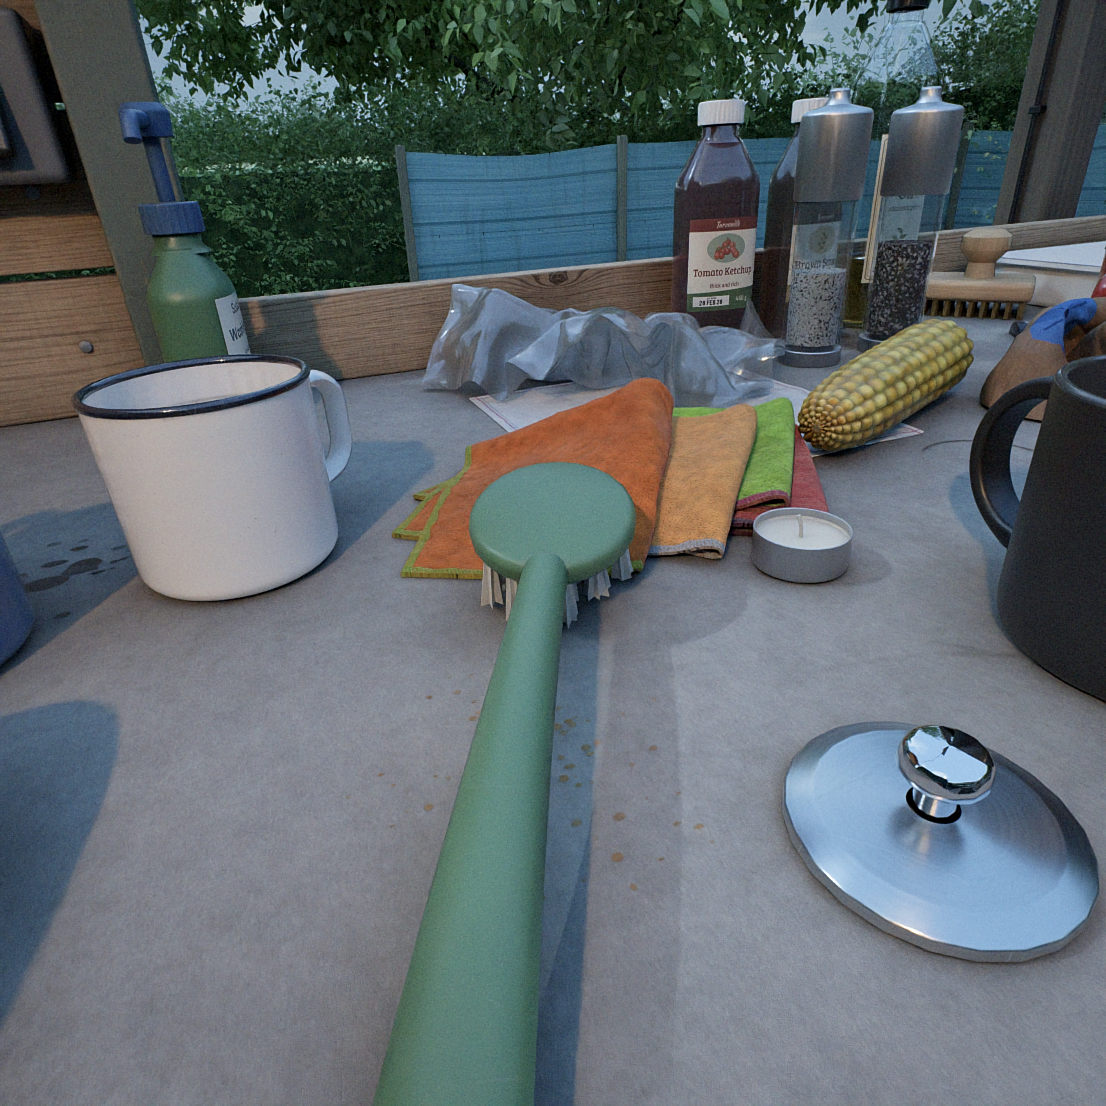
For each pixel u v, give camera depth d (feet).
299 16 35.726
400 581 0.964
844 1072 0.422
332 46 34.273
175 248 1.352
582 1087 0.421
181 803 0.631
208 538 0.875
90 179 1.446
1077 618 0.673
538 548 0.776
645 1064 0.430
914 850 0.524
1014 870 0.507
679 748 0.663
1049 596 0.697
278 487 0.897
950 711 0.691
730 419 1.175
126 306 1.698
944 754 0.524
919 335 1.431
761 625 0.834
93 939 0.519
